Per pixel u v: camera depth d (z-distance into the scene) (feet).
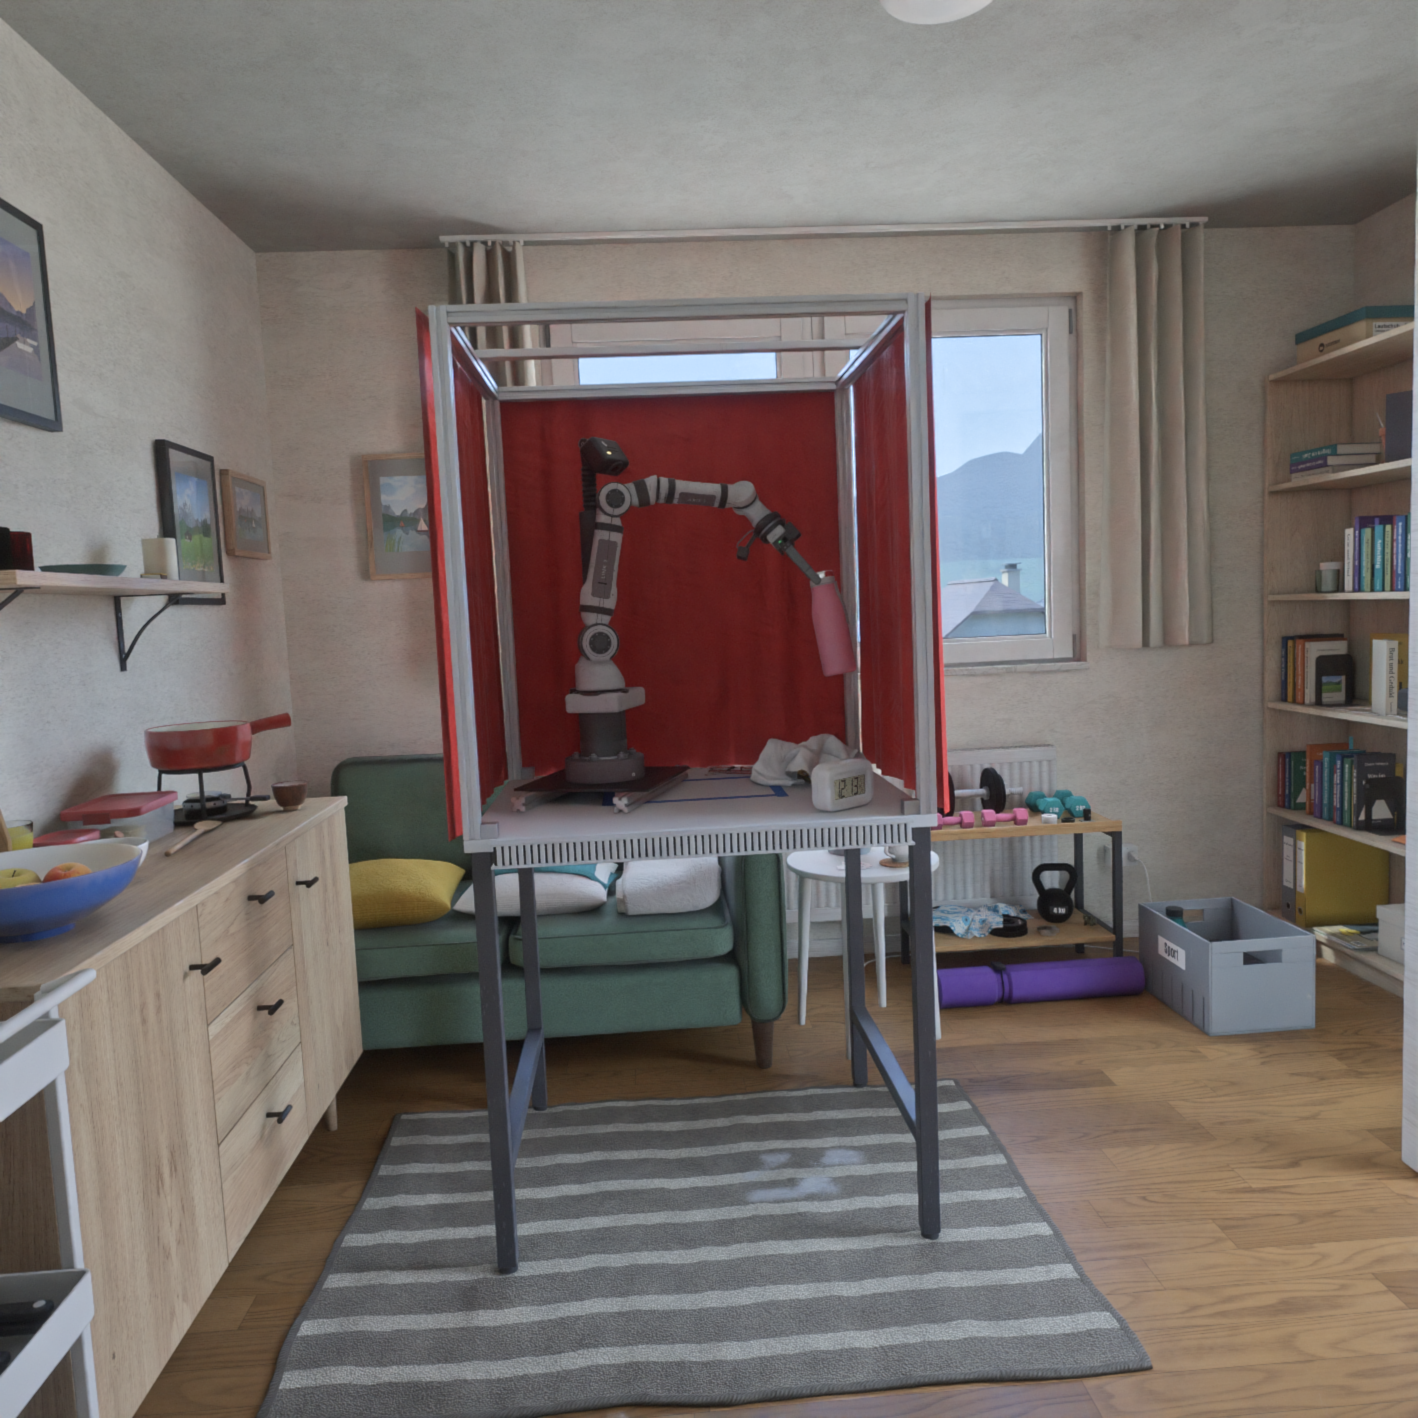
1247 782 12.330
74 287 7.476
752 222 10.917
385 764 10.669
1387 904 11.669
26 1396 3.779
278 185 9.485
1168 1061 9.102
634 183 9.785
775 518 7.519
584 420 8.376
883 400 7.561
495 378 11.185
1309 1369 5.487
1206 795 12.315
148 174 8.739
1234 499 12.024
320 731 11.644
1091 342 11.771
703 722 8.633
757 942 8.982
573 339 11.524
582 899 9.126
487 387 7.701
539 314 6.000
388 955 8.769
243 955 6.315
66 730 7.086
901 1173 7.467
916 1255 6.533
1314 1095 8.392
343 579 11.515
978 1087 8.775
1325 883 11.605
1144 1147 7.724
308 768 11.672
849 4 7.008
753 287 11.500
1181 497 11.484
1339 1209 6.864
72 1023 4.451
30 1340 3.830
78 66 7.358
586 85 7.927
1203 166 9.989
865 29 7.323
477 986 8.947
